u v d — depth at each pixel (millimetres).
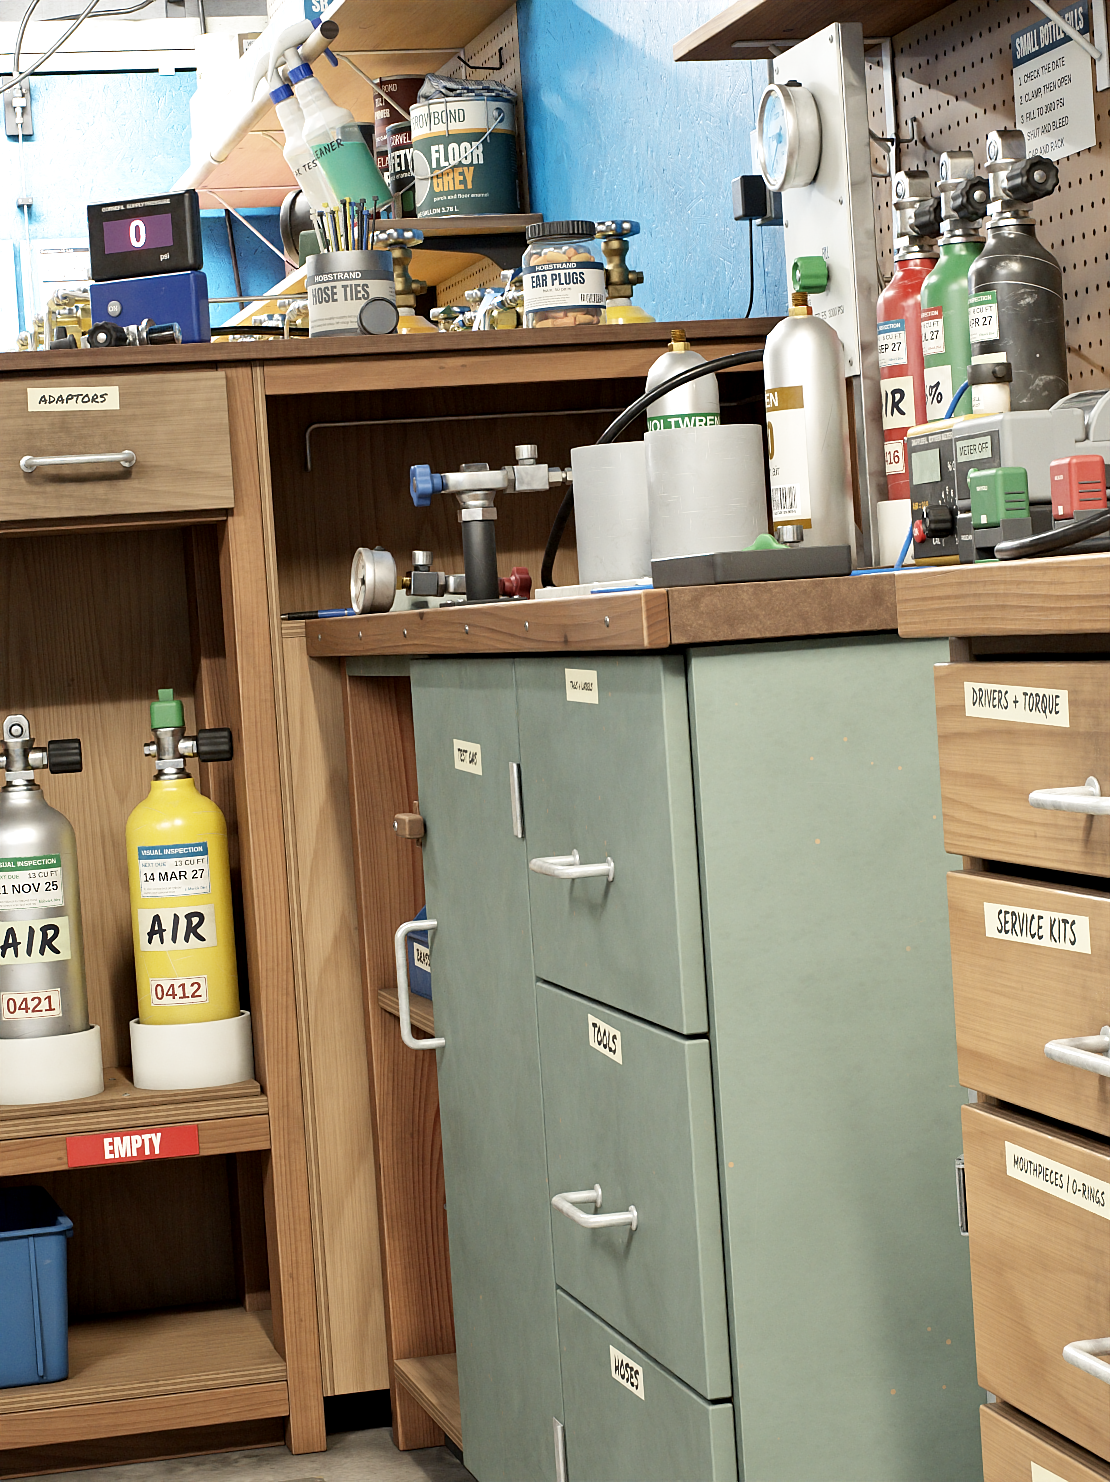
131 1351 3706
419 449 3996
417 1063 3574
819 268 3266
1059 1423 1802
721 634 2228
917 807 2274
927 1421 2285
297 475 3962
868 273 3222
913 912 2275
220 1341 3728
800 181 3290
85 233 7582
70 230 7574
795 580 2239
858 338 3222
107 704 3916
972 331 2868
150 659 3926
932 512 2677
